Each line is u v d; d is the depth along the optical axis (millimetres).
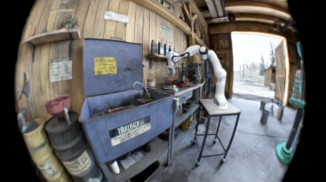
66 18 367
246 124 1313
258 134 833
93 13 609
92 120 304
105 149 353
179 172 776
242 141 925
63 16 325
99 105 721
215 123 1728
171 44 1703
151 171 741
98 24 697
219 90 825
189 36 2231
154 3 1091
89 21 603
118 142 416
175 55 1055
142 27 1157
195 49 989
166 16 1422
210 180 565
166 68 1645
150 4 1065
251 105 2197
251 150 643
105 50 770
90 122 304
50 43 287
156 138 993
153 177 678
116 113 402
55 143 186
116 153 403
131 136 483
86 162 374
